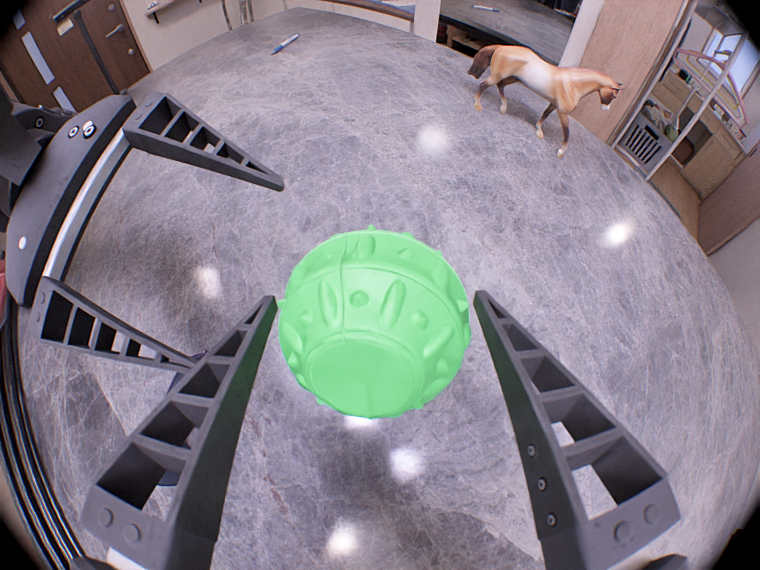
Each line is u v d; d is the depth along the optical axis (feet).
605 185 1.105
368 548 0.558
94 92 3.578
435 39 2.142
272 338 0.811
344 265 0.284
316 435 0.701
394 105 1.270
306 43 1.682
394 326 0.262
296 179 1.059
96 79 3.387
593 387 0.732
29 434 0.500
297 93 1.336
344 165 1.088
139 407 0.691
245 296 0.863
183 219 0.993
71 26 1.827
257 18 4.028
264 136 1.181
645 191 1.120
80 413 0.641
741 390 0.594
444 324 0.286
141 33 3.227
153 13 3.038
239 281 0.884
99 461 0.576
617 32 0.873
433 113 1.248
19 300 0.186
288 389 0.751
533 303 0.857
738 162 3.119
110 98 0.280
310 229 0.964
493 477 0.642
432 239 0.949
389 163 1.093
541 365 0.234
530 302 0.858
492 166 1.102
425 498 0.625
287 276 0.892
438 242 0.945
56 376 0.684
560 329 0.819
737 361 0.674
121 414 0.671
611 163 1.186
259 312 0.304
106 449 0.604
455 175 1.072
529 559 0.503
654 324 0.810
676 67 3.555
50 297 0.221
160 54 3.999
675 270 0.914
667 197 5.026
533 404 0.184
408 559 0.540
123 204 1.049
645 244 0.968
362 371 0.271
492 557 0.524
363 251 0.291
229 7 4.185
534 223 0.986
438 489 0.636
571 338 0.805
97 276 0.888
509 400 0.225
